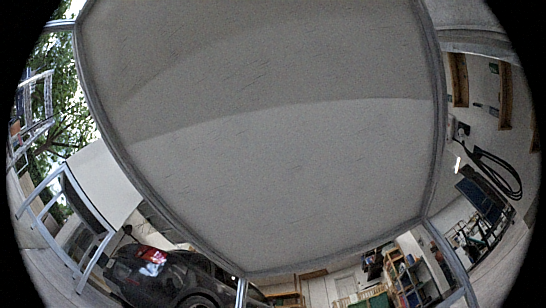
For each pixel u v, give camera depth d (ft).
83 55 0.679
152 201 1.735
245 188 1.774
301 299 15.908
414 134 1.406
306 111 1.347
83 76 0.787
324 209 1.951
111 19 0.609
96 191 2.974
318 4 0.844
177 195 1.855
